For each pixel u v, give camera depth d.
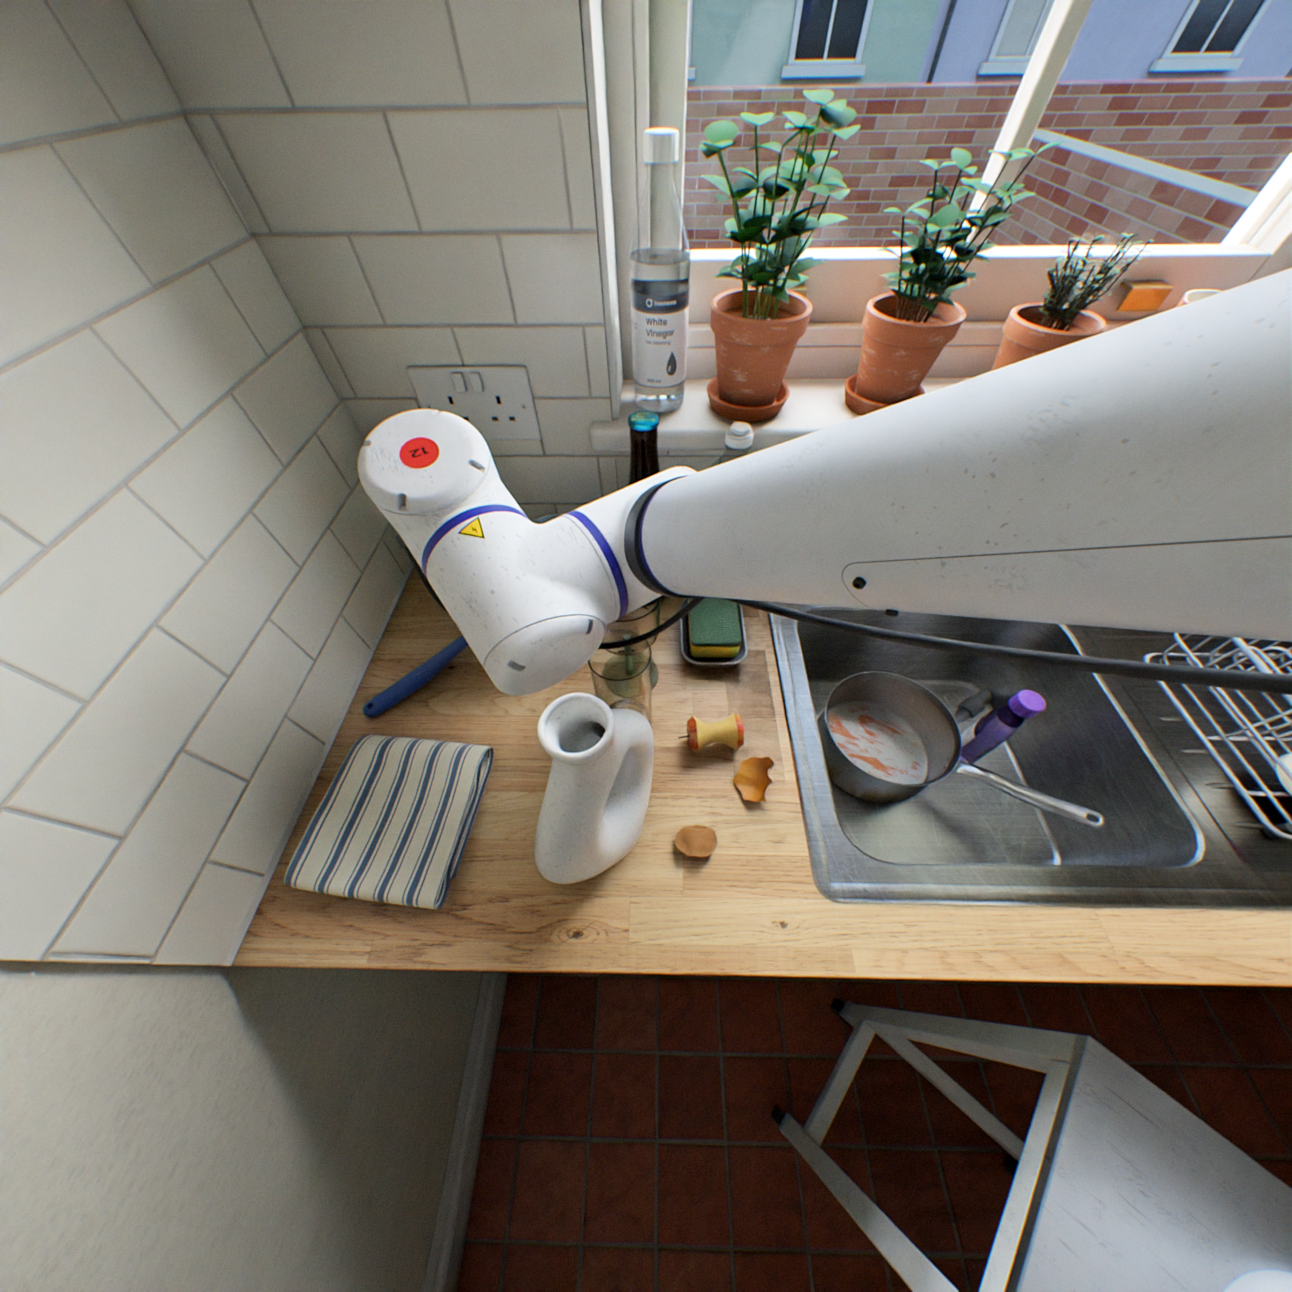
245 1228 0.448
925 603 0.172
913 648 0.726
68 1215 0.312
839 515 0.176
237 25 0.343
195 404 0.386
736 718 0.511
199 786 0.392
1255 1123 1.005
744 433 0.514
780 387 0.596
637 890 0.451
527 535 0.347
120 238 0.331
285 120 0.381
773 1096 1.039
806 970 0.412
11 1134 0.284
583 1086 1.052
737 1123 1.014
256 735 0.447
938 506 0.144
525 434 0.591
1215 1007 1.122
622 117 0.450
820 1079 1.055
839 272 0.562
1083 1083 0.455
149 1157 0.362
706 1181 0.964
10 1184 0.284
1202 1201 0.410
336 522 0.555
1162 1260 0.391
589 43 0.350
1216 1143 0.430
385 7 0.336
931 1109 1.023
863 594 0.191
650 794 0.507
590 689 0.587
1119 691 0.573
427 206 0.423
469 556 0.328
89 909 0.316
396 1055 0.706
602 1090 1.048
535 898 0.448
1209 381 0.095
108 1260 0.336
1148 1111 0.443
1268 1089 1.036
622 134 0.459
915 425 0.154
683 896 0.447
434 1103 0.829
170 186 0.365
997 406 0.132
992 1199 0.945
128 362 0.337
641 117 0.449
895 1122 1.012
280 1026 0.488
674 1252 0.909
